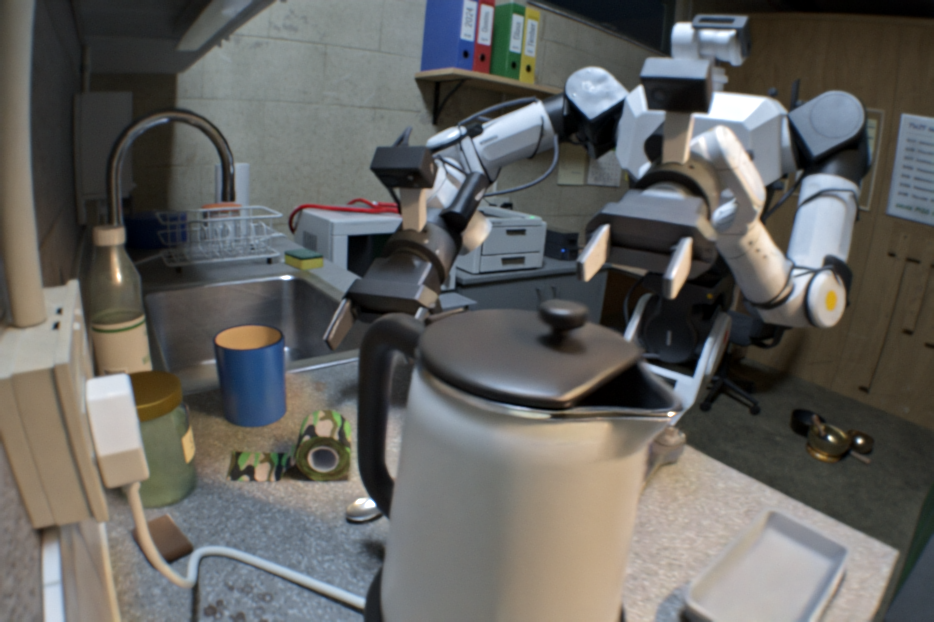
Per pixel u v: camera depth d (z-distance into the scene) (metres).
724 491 0.506
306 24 1.654
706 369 0.867
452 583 0.235
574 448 0.213
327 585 0.341
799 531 0.416
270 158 1.742
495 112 2.310
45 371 0.175
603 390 0.309
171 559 0.342
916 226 2.477
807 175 0.684
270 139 1.719
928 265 2.443
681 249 0.420
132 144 1.420
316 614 0.325
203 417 0.552
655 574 0.390
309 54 1.701
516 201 2.559
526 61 2.007
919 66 2.291
